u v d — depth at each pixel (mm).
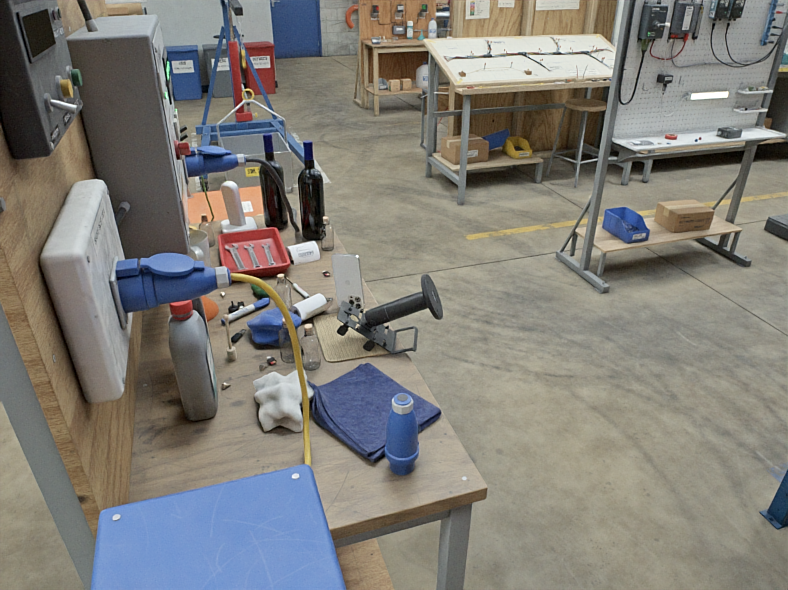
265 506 585
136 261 824
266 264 1656
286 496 596
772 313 3044
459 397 2466
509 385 2534
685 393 2480
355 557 1577
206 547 542
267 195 1809
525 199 4508
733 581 1712
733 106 3166
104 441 820
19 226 608
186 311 1014
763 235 3926
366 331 1281
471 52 4303
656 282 3343
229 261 1674
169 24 7744
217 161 1515
